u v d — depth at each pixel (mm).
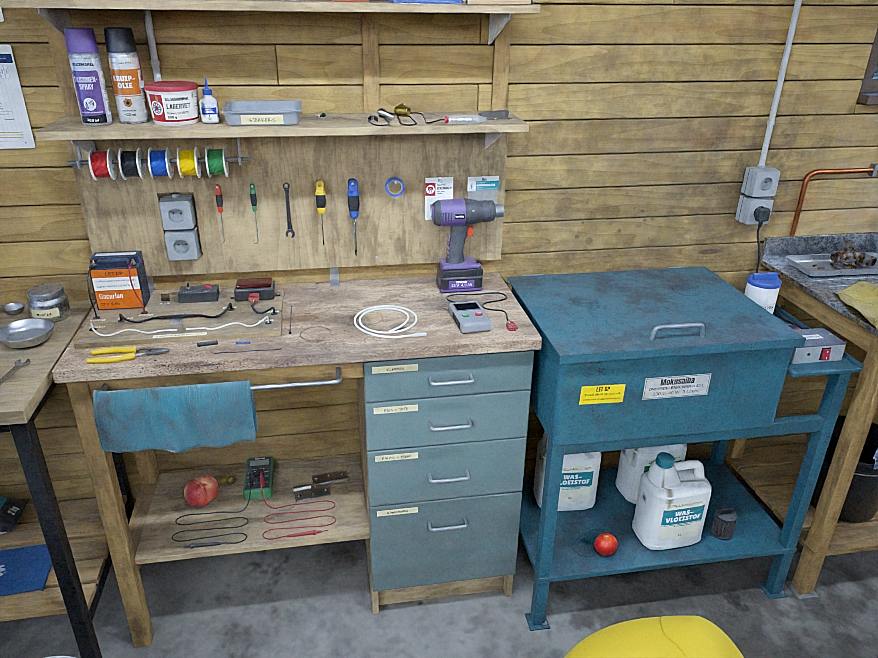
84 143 1628
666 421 1741
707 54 1885
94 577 1832
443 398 1730
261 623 2014
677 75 1896
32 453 1496
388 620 2029
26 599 1766
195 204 1833
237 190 1810
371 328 1711
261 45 1693
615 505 2204
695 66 1894
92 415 1601
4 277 1841
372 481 1807
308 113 1765
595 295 1892
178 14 1634
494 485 1882
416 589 2075
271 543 1884
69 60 1517
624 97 1899
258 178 1806
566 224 2036
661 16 1820
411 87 1793
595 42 1821
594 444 1758
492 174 1906
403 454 1785
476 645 1957
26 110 1663
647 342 1648
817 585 2172
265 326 1681
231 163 1778
